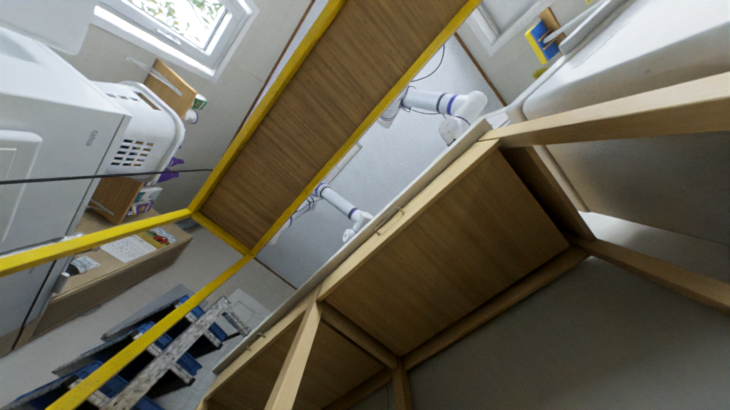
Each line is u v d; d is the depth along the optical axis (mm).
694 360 355
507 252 573
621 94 304
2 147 434
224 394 817
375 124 1960
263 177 599
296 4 1520
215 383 856
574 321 510
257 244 650
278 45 1681
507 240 560
